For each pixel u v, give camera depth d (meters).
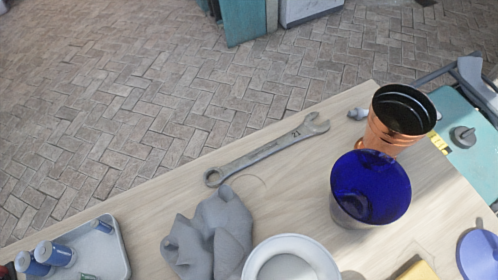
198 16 2.273
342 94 0.522
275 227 0.396
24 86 1.992
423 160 0.435
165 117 1.695
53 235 0.408
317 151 0.459
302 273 0.357
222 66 1.907
